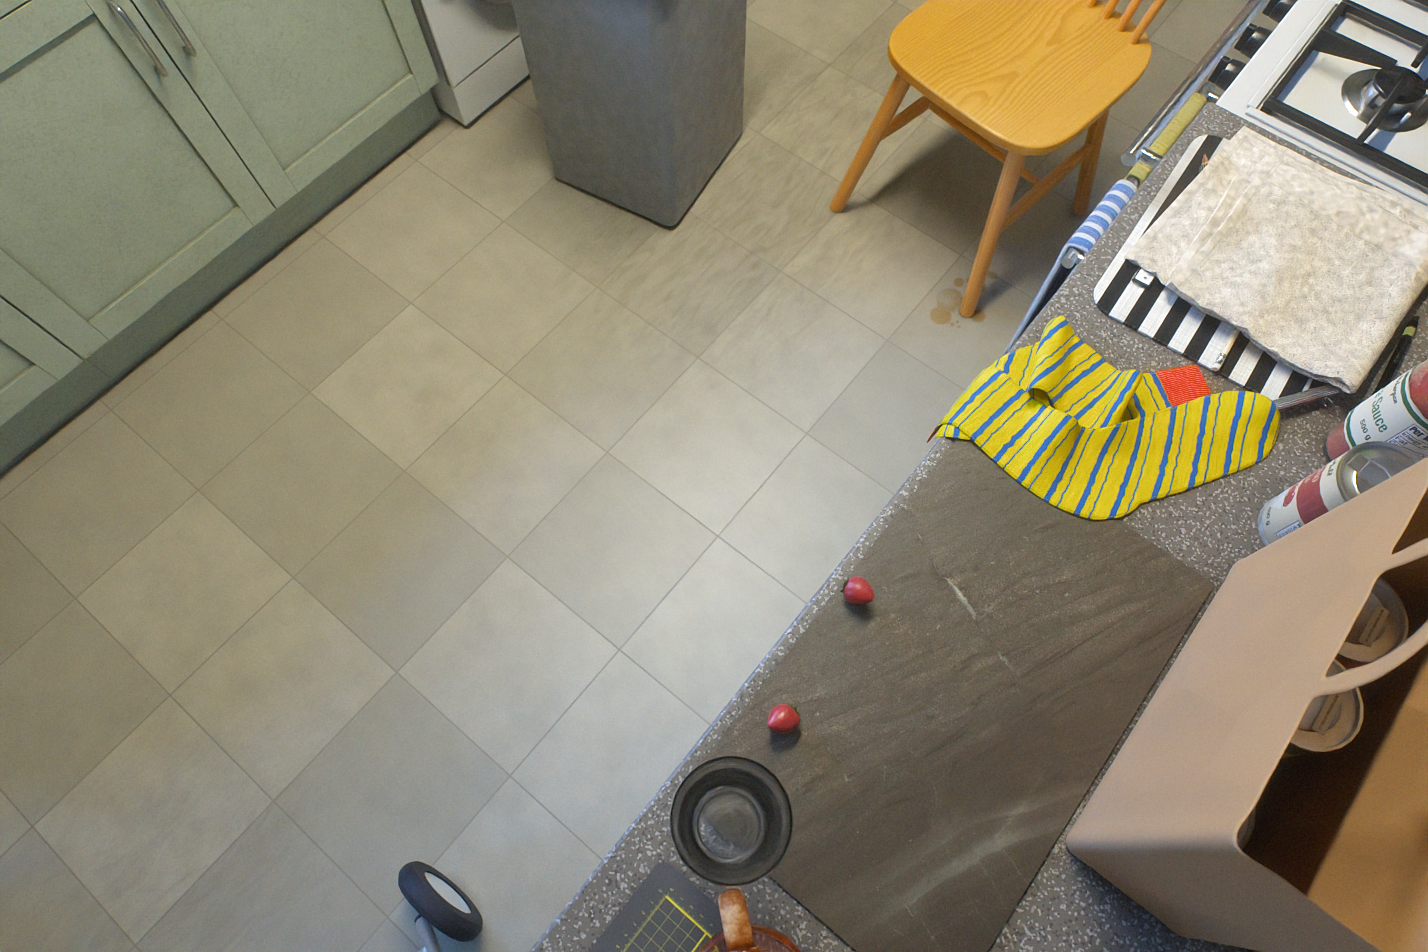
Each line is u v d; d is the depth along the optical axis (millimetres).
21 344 1598
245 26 1584
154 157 1595
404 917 1469
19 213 1469
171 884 1490
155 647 1650
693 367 1888
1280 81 992
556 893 1483
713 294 1962
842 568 757
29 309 1571
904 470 1792
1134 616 736
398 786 1552
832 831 670
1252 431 800
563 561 1716
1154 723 667
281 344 1913
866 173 2098
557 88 1794
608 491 1775
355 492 1775
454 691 1617
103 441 1821
